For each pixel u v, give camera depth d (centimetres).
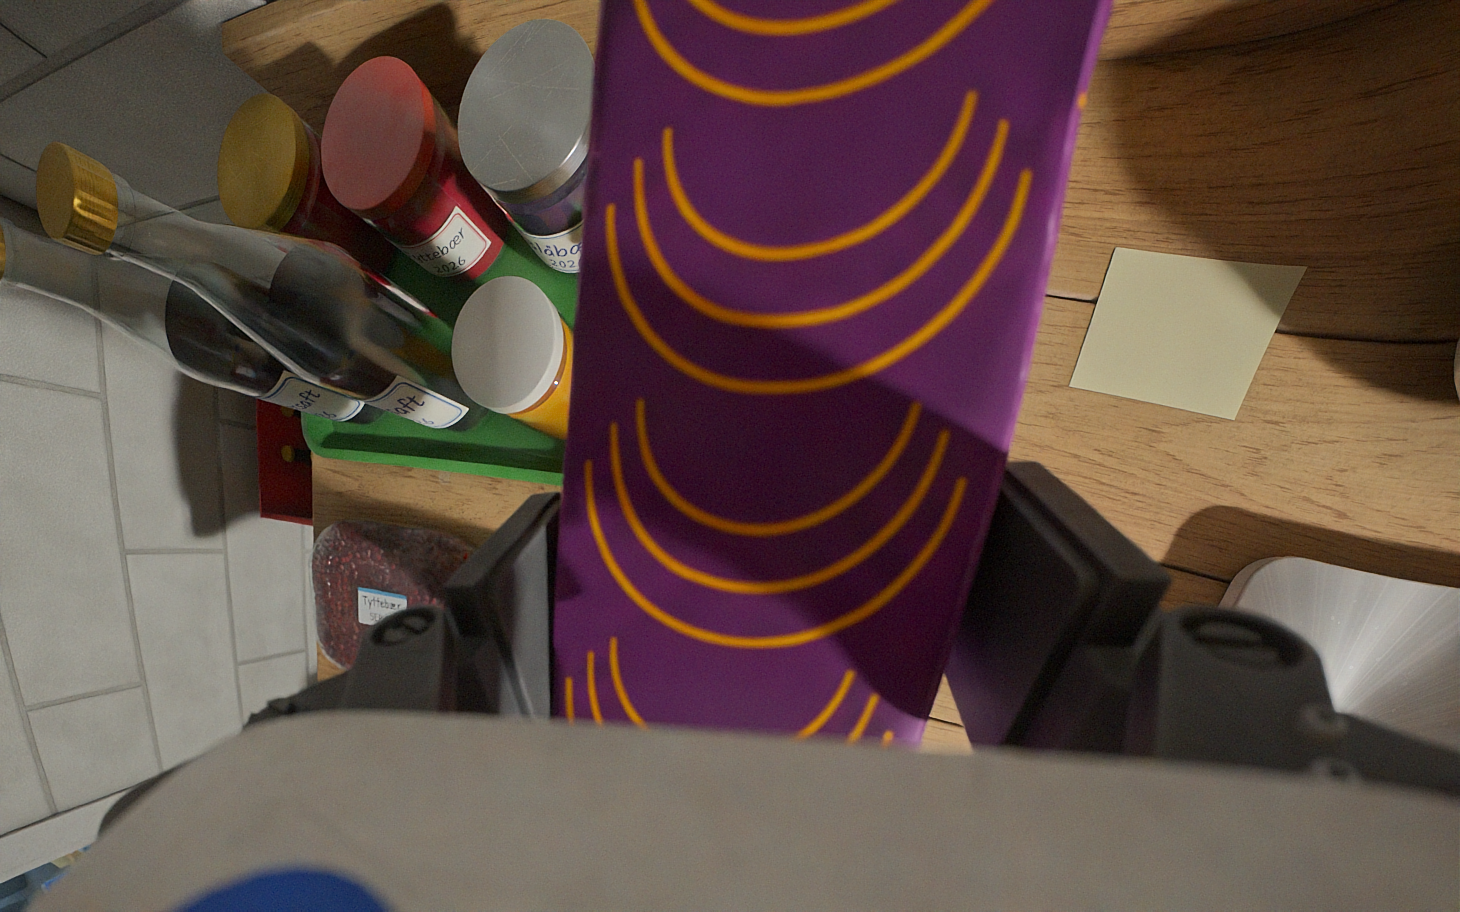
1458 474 20.4
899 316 5.4
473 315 28.3
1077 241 23.8
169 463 82.3
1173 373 24.0
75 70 32.9
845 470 6.2
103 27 29.5
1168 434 25.1
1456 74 17.5
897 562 6.3
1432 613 20.9
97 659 81.2
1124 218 22.6
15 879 439.6
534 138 23.3
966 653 7.0
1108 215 22.8
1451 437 20.1
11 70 33.1
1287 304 21.0
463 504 44.5
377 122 25.7
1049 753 5.1
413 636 6.6
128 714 88.7
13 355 58.2
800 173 5.3
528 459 40.5
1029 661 5.3
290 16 26.7
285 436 97.2
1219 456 24.3
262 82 31.9
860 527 6.3
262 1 27.2
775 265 5.7
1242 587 24.4
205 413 85.0
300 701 6.6
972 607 6.9
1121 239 23.0
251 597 106.0
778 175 5.4
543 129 23.0
